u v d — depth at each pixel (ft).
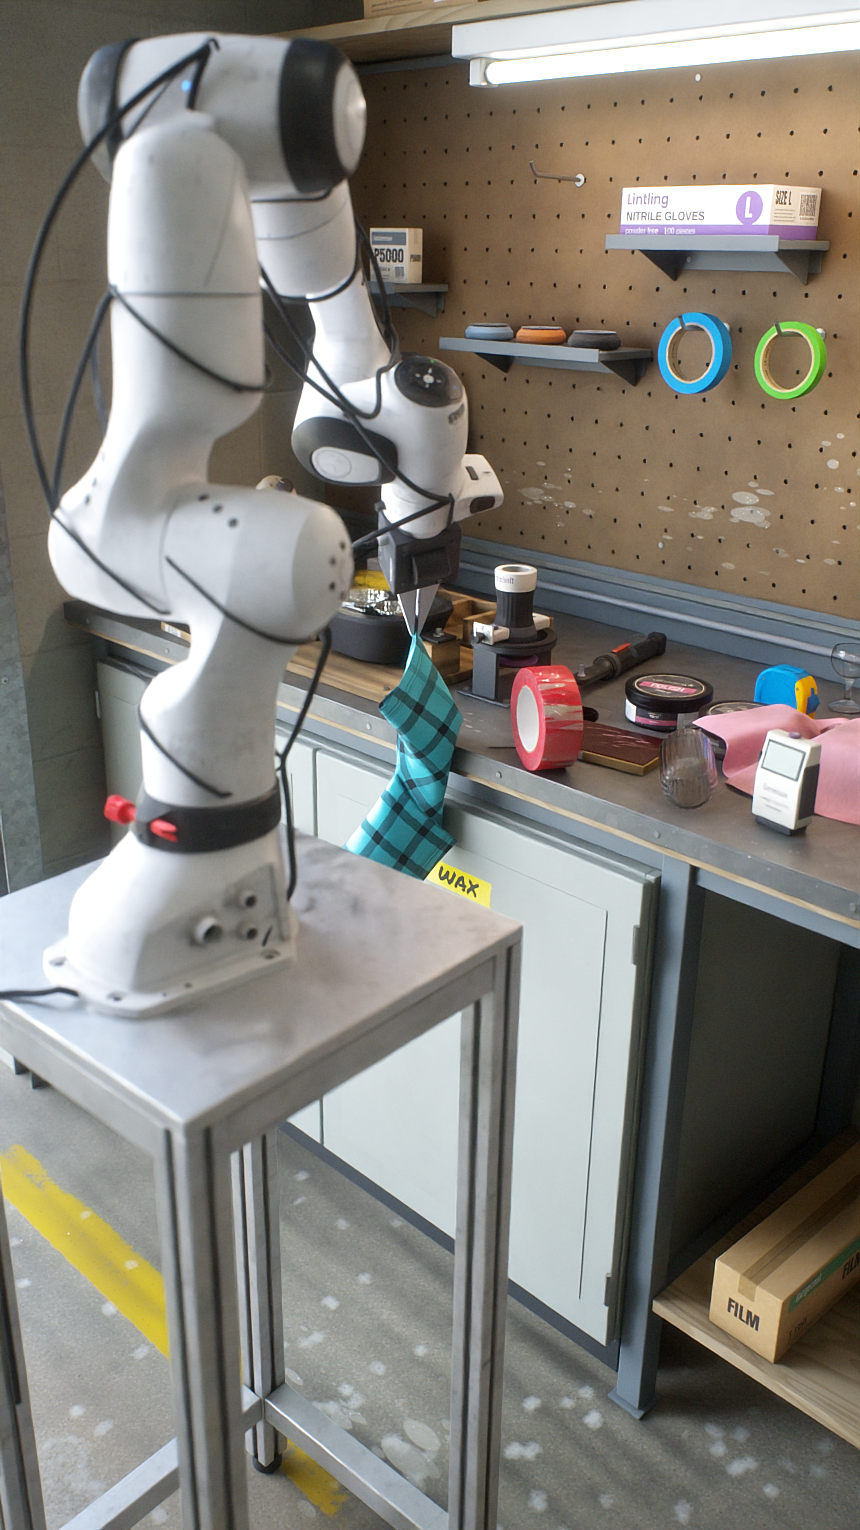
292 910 3.762
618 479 6.911
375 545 4.774
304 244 3.664
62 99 6.825
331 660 6.375
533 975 5.559
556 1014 5.518
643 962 5.150
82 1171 7.413
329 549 3.185
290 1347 6.254
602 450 6.938
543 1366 6.170
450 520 4.598
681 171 6.206
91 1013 3.373
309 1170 7.449
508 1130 4.092
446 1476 5.612
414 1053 6.301
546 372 7.074
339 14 7.607
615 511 6.978
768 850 4.551
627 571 7.007
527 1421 5.880
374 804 6.048
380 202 7.626
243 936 3.543
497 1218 4.217
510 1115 4.078
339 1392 6.014
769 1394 6.037
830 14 4.915
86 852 8.219
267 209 3.566
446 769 5.447
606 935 5.202
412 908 3.929
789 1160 6.672
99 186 7.097
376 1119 6.674
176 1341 3.278
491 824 5.519
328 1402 5.961
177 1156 3.023
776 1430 5.854
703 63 5.992
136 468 3.189
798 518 6.223
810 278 5.884
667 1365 6.185
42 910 3.886
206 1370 3.250
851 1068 6.670
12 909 3.889
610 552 7.070
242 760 3.451
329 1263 6.772
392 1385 6.055
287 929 3.656
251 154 3.132
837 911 4.333
